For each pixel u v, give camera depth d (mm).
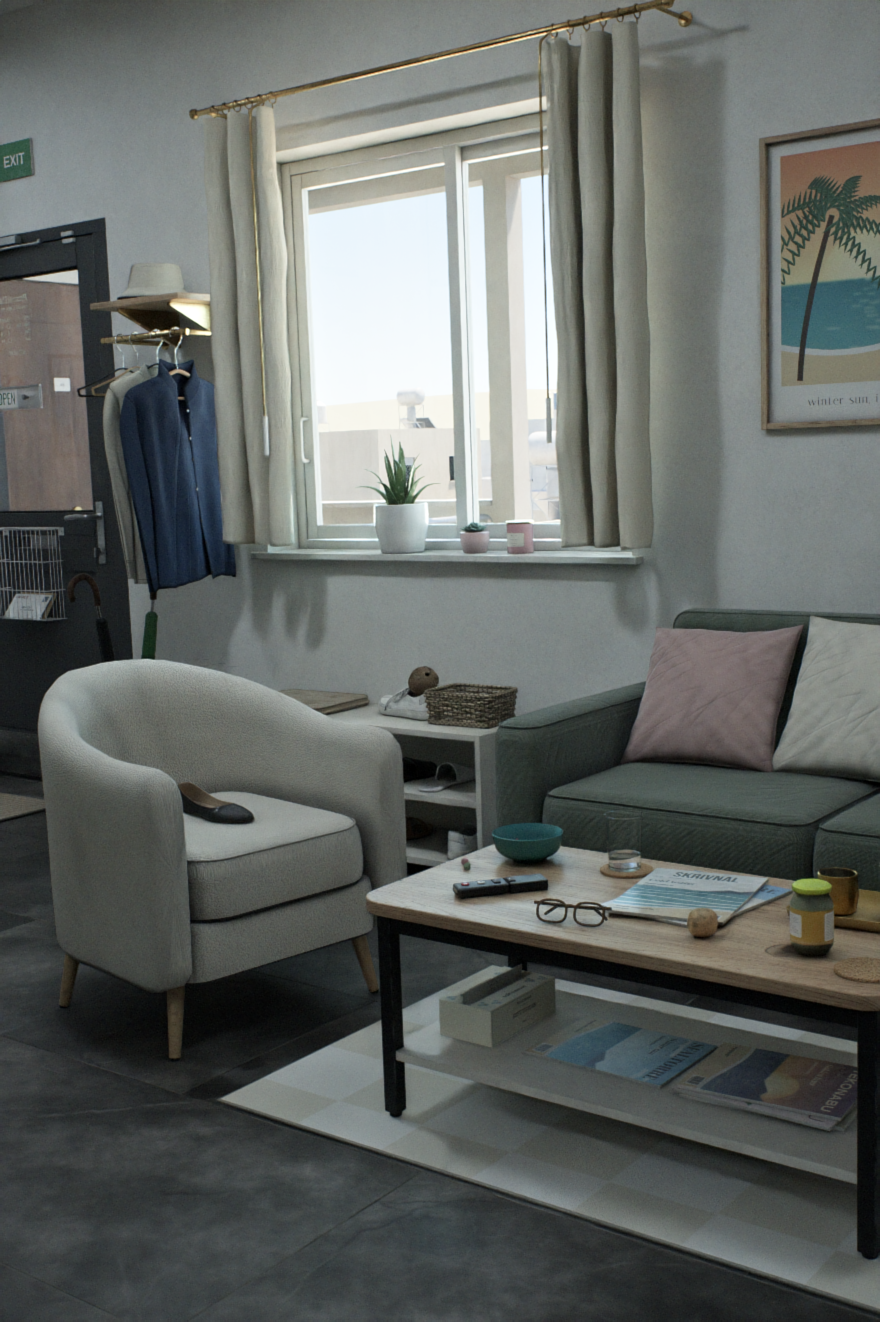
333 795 3491
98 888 3159
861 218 3742
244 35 4881
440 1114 2820
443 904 2700
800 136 3792
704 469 4093
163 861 3001
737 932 2485
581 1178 2551
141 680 3656
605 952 2440
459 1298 2211
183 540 4933
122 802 3048
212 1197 2544
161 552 4854
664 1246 2335
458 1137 2722
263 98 4627
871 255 3739
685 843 3304
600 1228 2396
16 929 4083
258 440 4785
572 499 4127
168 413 4832
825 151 3775
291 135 4816
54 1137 2796
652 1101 2536
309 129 4768
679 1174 2552
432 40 4445
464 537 4603
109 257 5396
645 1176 2550
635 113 3849
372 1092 2929
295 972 3656
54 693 3443
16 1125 2854
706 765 3697
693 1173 2554
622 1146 2663
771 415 3952
